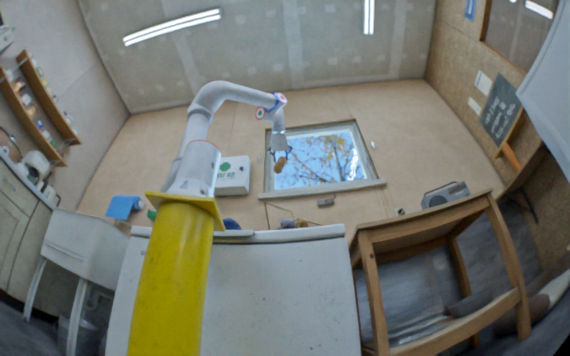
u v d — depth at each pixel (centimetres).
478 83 146.0
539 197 70.6
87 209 169.0
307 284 60.9
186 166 58.0
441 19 181.8
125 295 59.6
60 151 151.8
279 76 254.5
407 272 97.6
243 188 160.6
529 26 160.5
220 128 232.9
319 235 73.7
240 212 155.4
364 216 136.2
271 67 247.0
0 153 64.1
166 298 30.8
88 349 44.2
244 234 75.0
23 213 74.6
